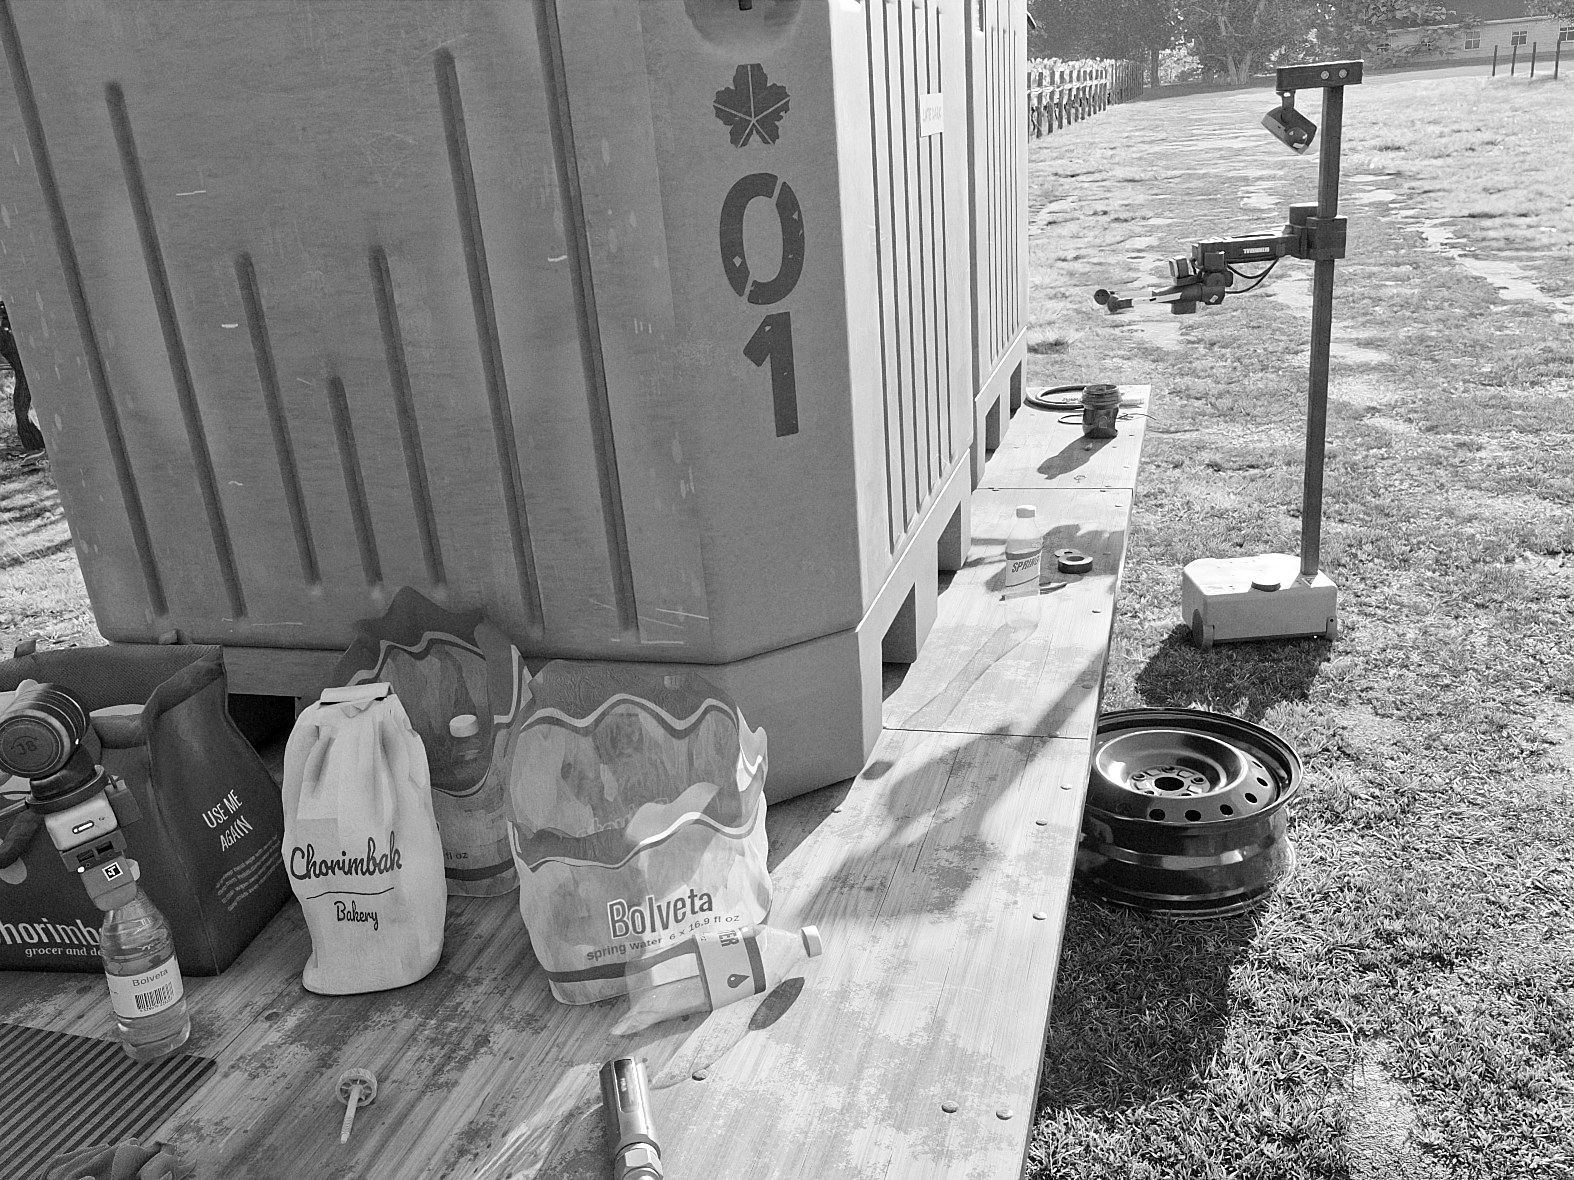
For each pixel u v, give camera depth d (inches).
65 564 201.95
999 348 124.80
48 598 186.50
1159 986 87.98
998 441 129.74
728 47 55.89
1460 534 164.56
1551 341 262.86
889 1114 47.14
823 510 63.91
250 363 64.82
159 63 60.49
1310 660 133.82
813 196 59.24
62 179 64.05
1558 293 312.22
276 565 68.71
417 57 57.07
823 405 62.35
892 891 60.30
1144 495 190.75
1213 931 93.60
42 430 69.93
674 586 62.76
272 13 58.16
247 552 68.93
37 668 62.63
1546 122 891.34
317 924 55.74
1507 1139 73.81
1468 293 321.90
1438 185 563.05
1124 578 159.83
